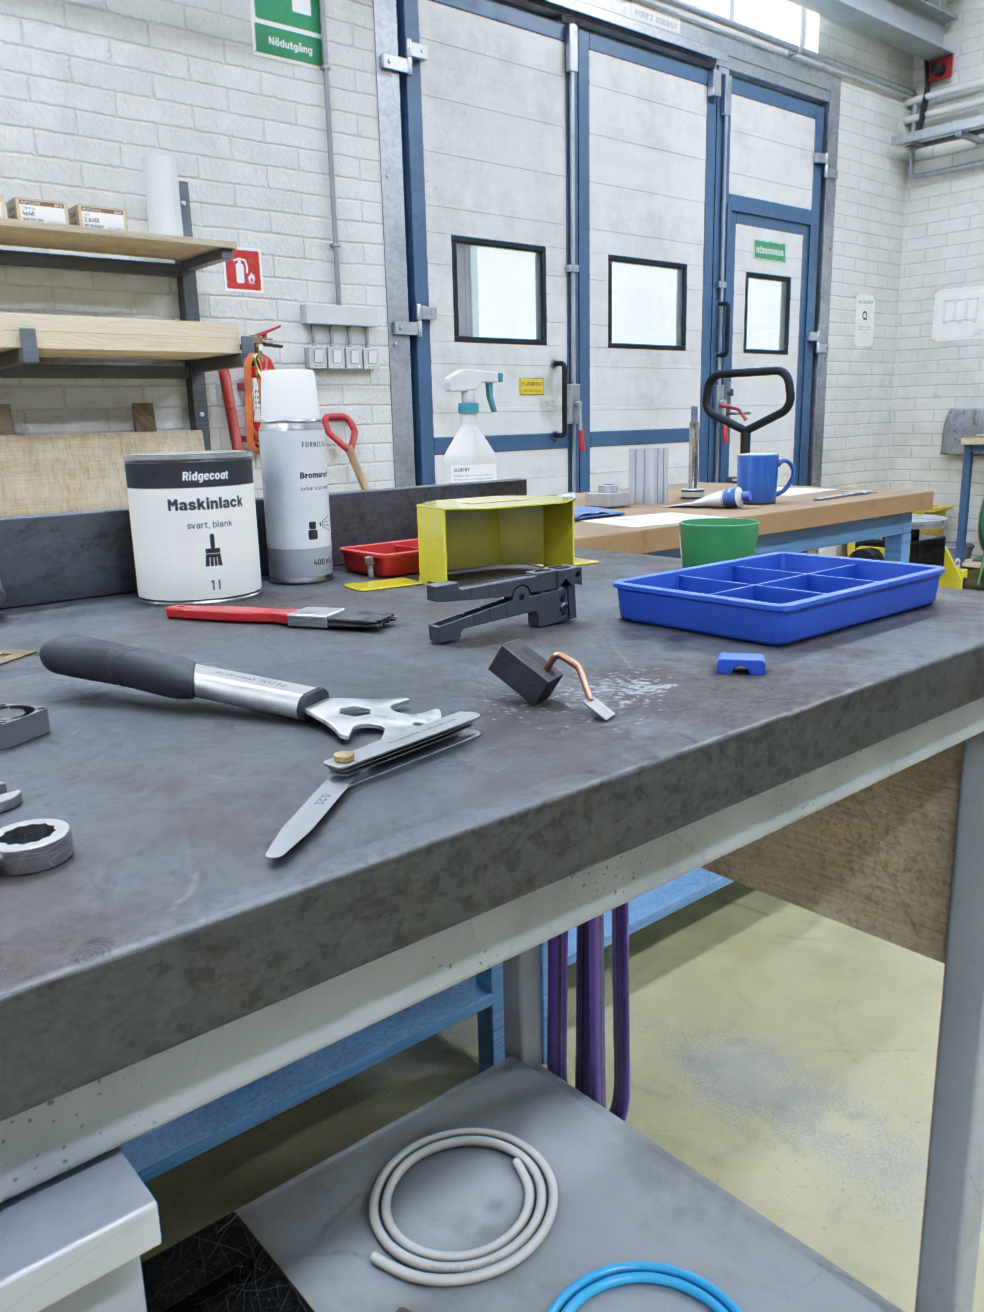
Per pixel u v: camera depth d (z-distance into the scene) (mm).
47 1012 287
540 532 1036
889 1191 1375
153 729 518
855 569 846
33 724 506
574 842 424
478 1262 1021
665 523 1635
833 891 981
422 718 513
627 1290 996
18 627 799
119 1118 339
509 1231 1058
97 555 928
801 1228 1316
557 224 4428
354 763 427
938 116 5998
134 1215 322
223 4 3326
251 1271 1008
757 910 2163
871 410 6358
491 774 439
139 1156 1225
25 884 344
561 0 4168
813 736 538
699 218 5028
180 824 392
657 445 5090
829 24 5458
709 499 1882
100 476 3193
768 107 5242
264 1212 1107
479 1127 1231
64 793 429
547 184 4355
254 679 540
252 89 3435
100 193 3169
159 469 845
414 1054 1700
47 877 349
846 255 5908
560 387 4592
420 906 373
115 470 3223
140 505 862
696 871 1952
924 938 915
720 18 4796
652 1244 1050
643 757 456
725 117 4998
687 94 4833
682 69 4776
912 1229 1310
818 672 597
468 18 3961
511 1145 1185
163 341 2969
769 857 1034
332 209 3676
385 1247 1047
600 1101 1329
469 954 436
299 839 366
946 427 6171
